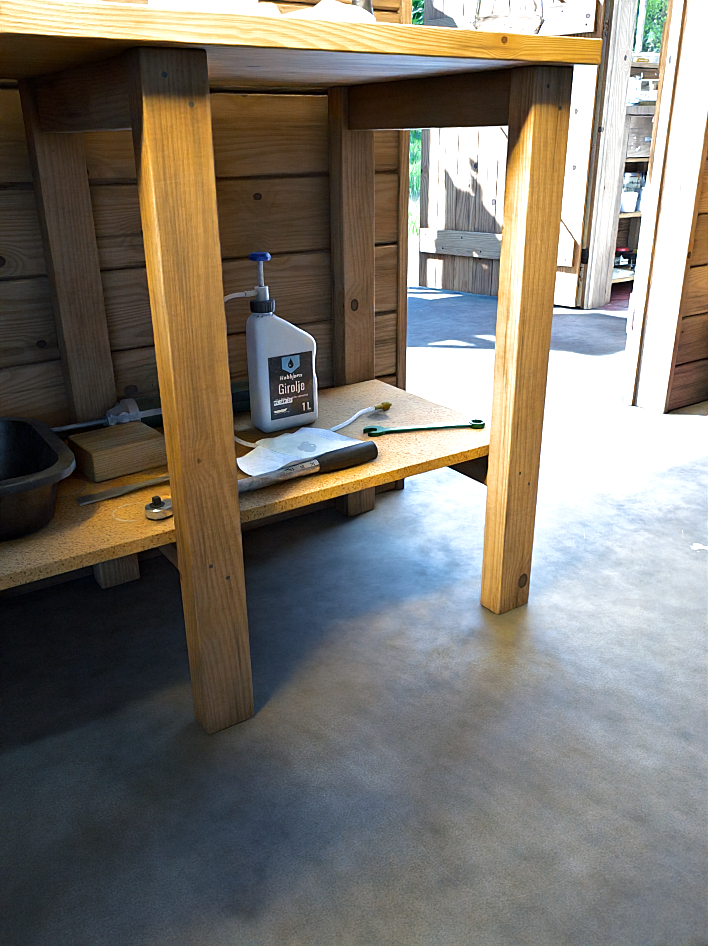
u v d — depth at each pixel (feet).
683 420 7.597
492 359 9.766
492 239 13.005
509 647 4.257
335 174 4.915
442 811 3.227
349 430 4.518
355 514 5.778
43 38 2.371
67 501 3.672
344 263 5.060
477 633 4.381
